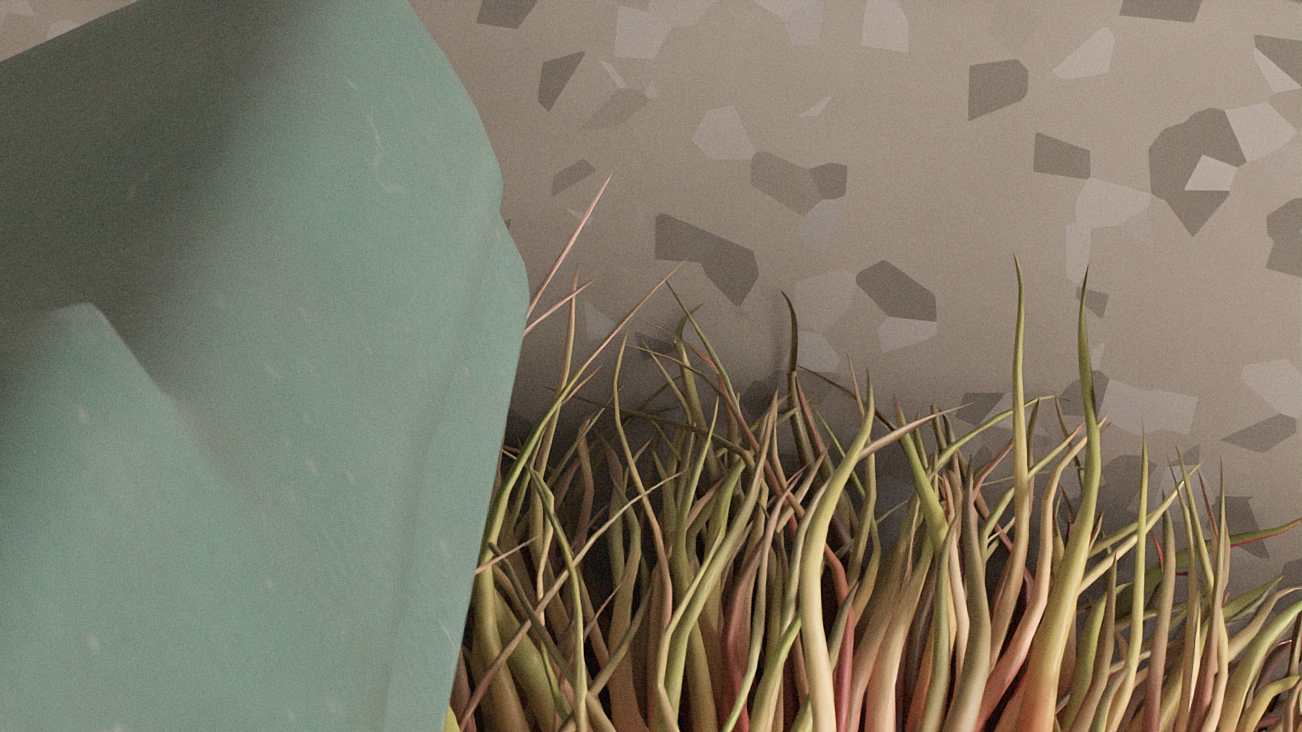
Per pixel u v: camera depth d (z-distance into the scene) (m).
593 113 0.104
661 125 0.104
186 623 0.057
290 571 0.063
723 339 0.108
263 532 0.062
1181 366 0.106
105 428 0.058
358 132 0.082
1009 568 0.099
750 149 0.104
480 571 0.095
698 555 0.110
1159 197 0.103
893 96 0.102
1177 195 0.103
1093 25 0.100
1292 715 0.097
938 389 0.107
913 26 0.101
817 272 0.106
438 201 0.084
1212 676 0.096
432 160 0.085
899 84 0.102
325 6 0.087
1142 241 0.104
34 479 0.055
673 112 0.103
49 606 0.053
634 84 0.103
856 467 0.109
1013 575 0.099
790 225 0.105
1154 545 0.109
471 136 0.090
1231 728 0.099
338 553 0.066
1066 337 0.106
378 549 0.069
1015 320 0.106
